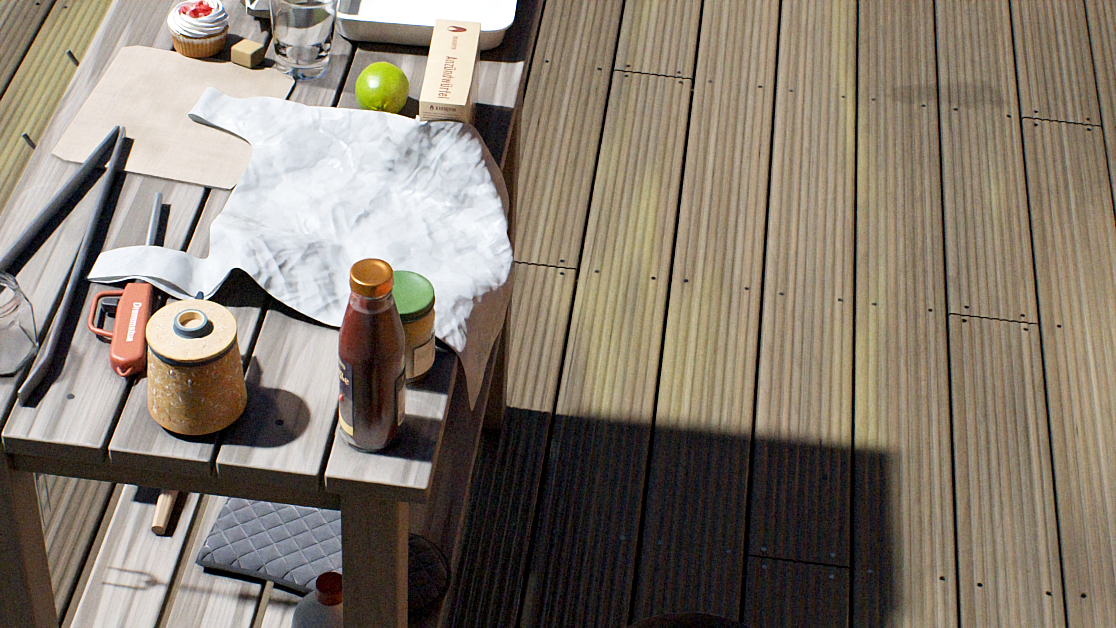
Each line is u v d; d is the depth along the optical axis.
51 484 2.890
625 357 3.165
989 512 2.963
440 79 2.068
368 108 2.154
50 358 1.865
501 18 2.339
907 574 2.863
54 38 3.715
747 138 3.615
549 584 2.809
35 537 1.986
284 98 2.198
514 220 2.796
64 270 1.971
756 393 3.212
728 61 3.792
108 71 2.215
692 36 3.846
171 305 1.799
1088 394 3.167
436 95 2.048
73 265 1.982
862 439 3.061
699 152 3.578
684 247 3.376
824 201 3.492
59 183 2.071
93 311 1.910
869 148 3.618
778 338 3.220
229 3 2.335
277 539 2.435
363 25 2.270
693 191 3.492
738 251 3.377
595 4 3.908
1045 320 3.294
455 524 2.508
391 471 1.798
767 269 3.346
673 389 3.120
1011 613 2.822
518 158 2.737
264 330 1.925
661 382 3.129
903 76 3.794
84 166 2.066
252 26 2.303
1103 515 2.975
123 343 1.869
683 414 3.078
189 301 1.804
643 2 3.926
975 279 3.361
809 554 2.880
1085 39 3.925
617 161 3.540
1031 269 3.389
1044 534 2.937
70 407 1.832
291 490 1.867
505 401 3.038
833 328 3.249
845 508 2.952
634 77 3.735
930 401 3.135
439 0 2.361
